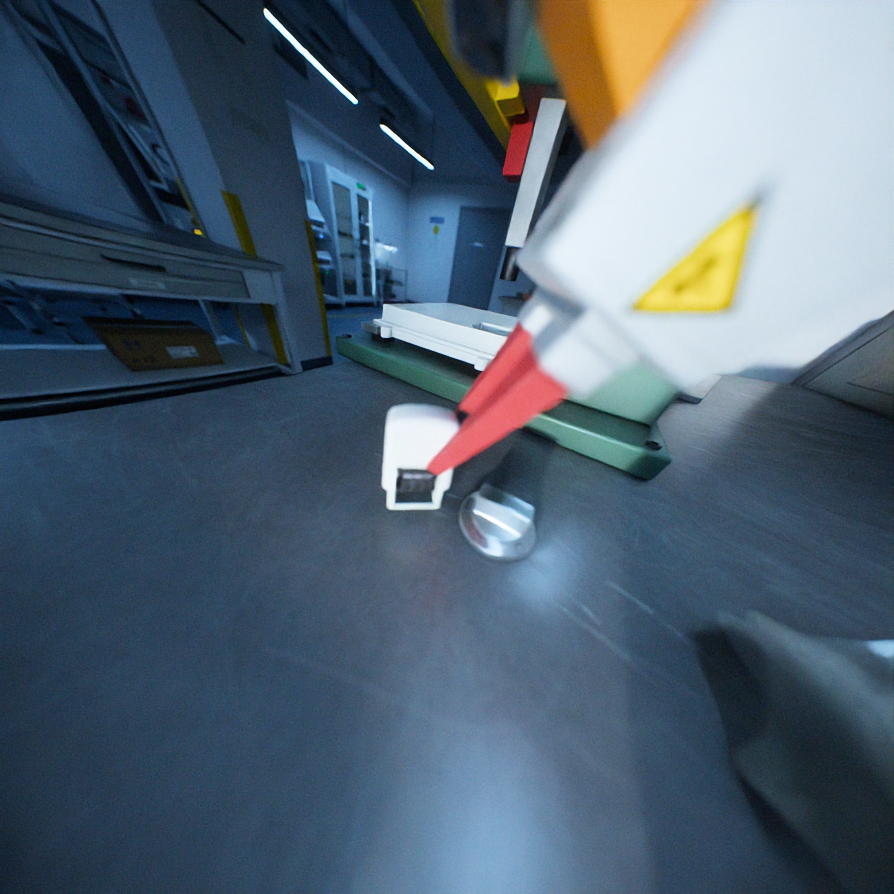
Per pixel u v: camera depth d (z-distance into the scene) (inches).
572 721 4.03
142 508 5.79
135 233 43.96
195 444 7.55
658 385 9.88
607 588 5.74
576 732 3.96
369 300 220.74
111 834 3.16
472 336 12.66
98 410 8.23
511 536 6.04
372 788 3.34
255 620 4.38
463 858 3.17
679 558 6.77
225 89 56.83
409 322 14.35
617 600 5.57
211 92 55.74
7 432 7.17
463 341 13.05
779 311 2.23
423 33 93.46
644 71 2.43
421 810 3.30
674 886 3.39
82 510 5.67
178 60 52.60
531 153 9.69
